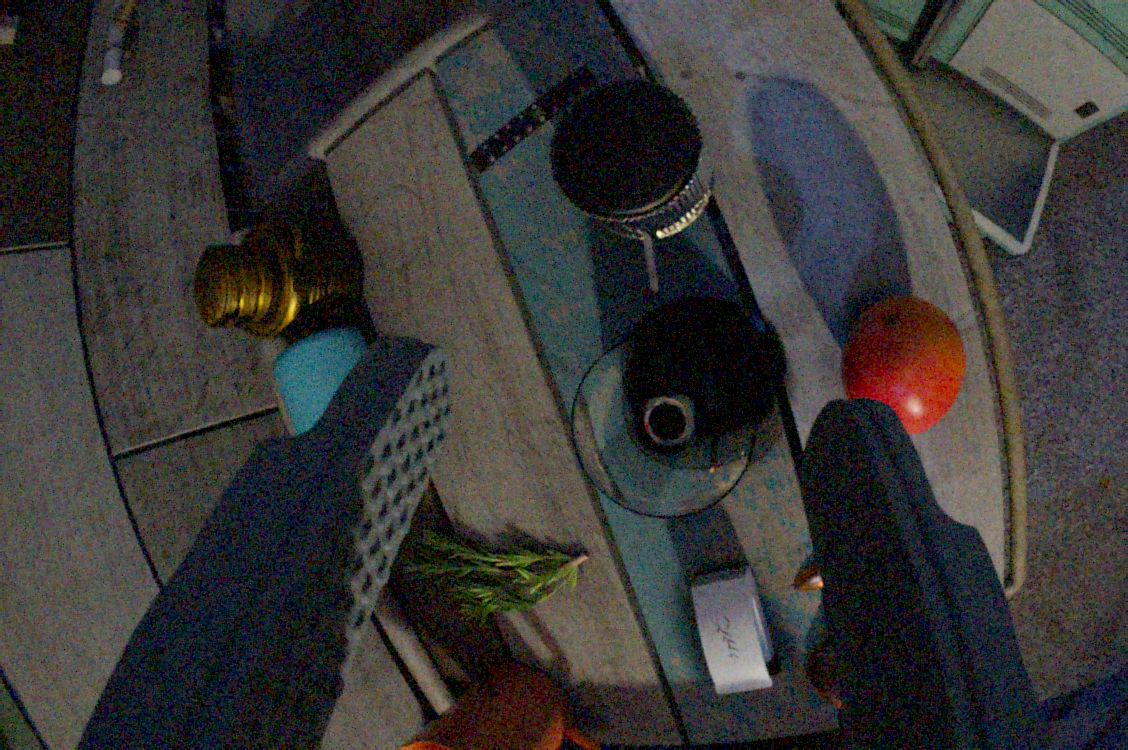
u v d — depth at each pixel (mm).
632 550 346
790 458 287
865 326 208
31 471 222
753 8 227
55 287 264
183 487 348
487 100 318
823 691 277
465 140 332
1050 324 656
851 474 58
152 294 358
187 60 407
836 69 218
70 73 257
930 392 184
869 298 246
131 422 317
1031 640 743
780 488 292
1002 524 225
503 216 333
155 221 368
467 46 313
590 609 374
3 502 192
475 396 375
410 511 67
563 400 344
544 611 395
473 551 400
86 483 265
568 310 328
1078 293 603
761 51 235
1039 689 723
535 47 293
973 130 549
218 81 474
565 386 341
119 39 290
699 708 351
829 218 246
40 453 232
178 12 386
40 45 209
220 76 477
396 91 356
